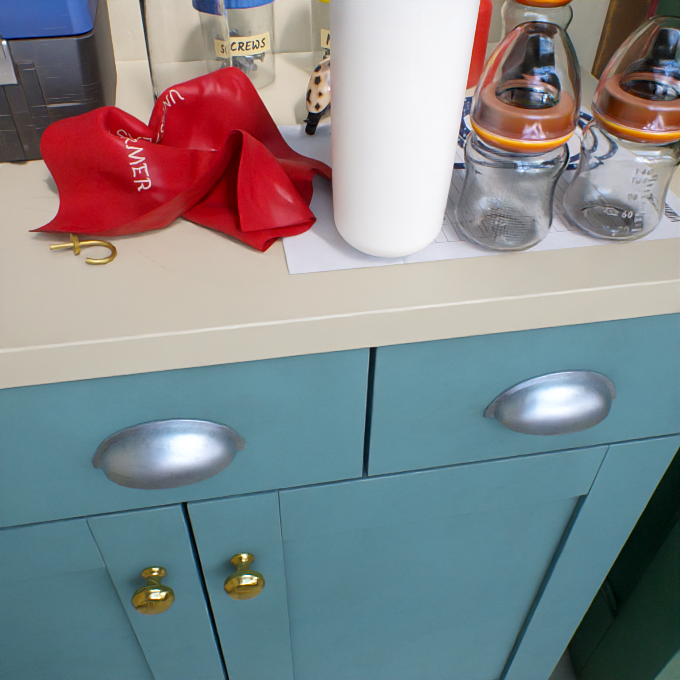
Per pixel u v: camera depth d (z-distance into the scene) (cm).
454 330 42.8
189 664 70.0
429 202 40.1
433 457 53.0
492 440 52.9
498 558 68.0
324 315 40.3
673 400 53.6
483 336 44.8
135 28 67.2
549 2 59.7
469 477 55.8
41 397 41.5
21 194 49.7
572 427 48.8
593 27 75.5
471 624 77.8
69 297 41.1
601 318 44.5
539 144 39.0
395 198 39.2
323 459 50.7
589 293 42.7
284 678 76.7
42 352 38.2
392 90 34.8
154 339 39.0
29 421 42.7
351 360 44.1
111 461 44.8
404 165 37.7
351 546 61.4
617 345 47.9
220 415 45.5
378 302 41.2
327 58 57.1
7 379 39.0
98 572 57.0
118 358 39.5
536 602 75.8
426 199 39.8
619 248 45.8
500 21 73.2
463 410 49.7
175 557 56.1
